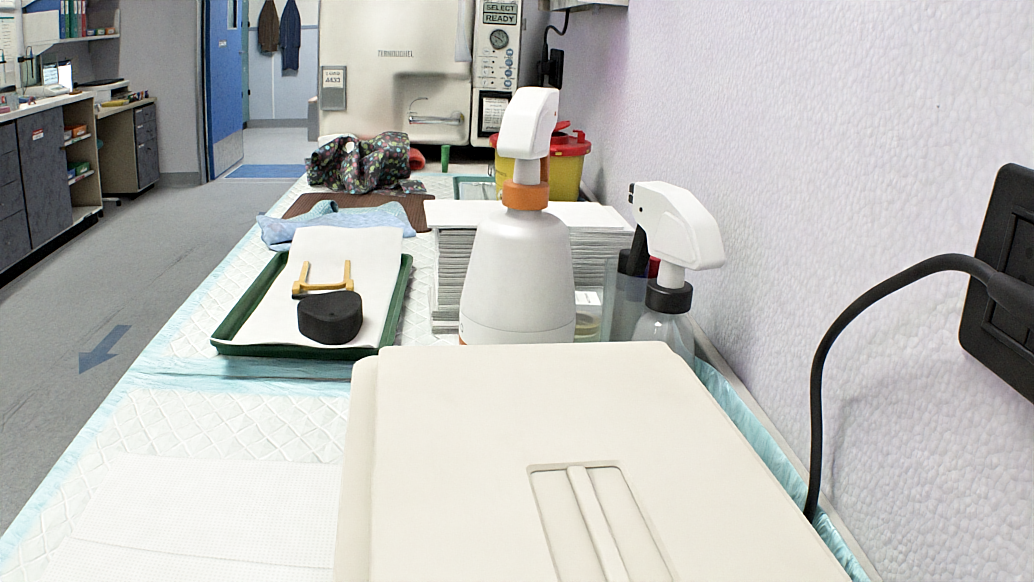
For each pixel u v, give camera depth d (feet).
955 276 0.877
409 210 3.719
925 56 0.915
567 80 4.286
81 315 8.924
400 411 1.142
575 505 0.949
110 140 14.469
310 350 2.038
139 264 11.020
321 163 3.990
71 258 11.145
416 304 2.540
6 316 8.658
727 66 1.751
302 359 2.080
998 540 0.733
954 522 0.834
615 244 2.302
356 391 1.288
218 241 12.371
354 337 2.210
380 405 1.155
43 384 7.044
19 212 9.823
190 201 15.077
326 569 1.253
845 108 1.179
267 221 3.093
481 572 0.802
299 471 1.546
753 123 1.604
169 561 1.206
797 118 1.377
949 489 0.857
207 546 1.272
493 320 1.687
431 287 2.611
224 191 16.040
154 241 12.229
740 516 0.916
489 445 1.064
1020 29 0.698
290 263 2.828
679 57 2.143
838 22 1.173
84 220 12.683
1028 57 0.690
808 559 0.825
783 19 1.406
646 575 0.818
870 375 1.105
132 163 14.756
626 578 0.798
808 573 0.799
